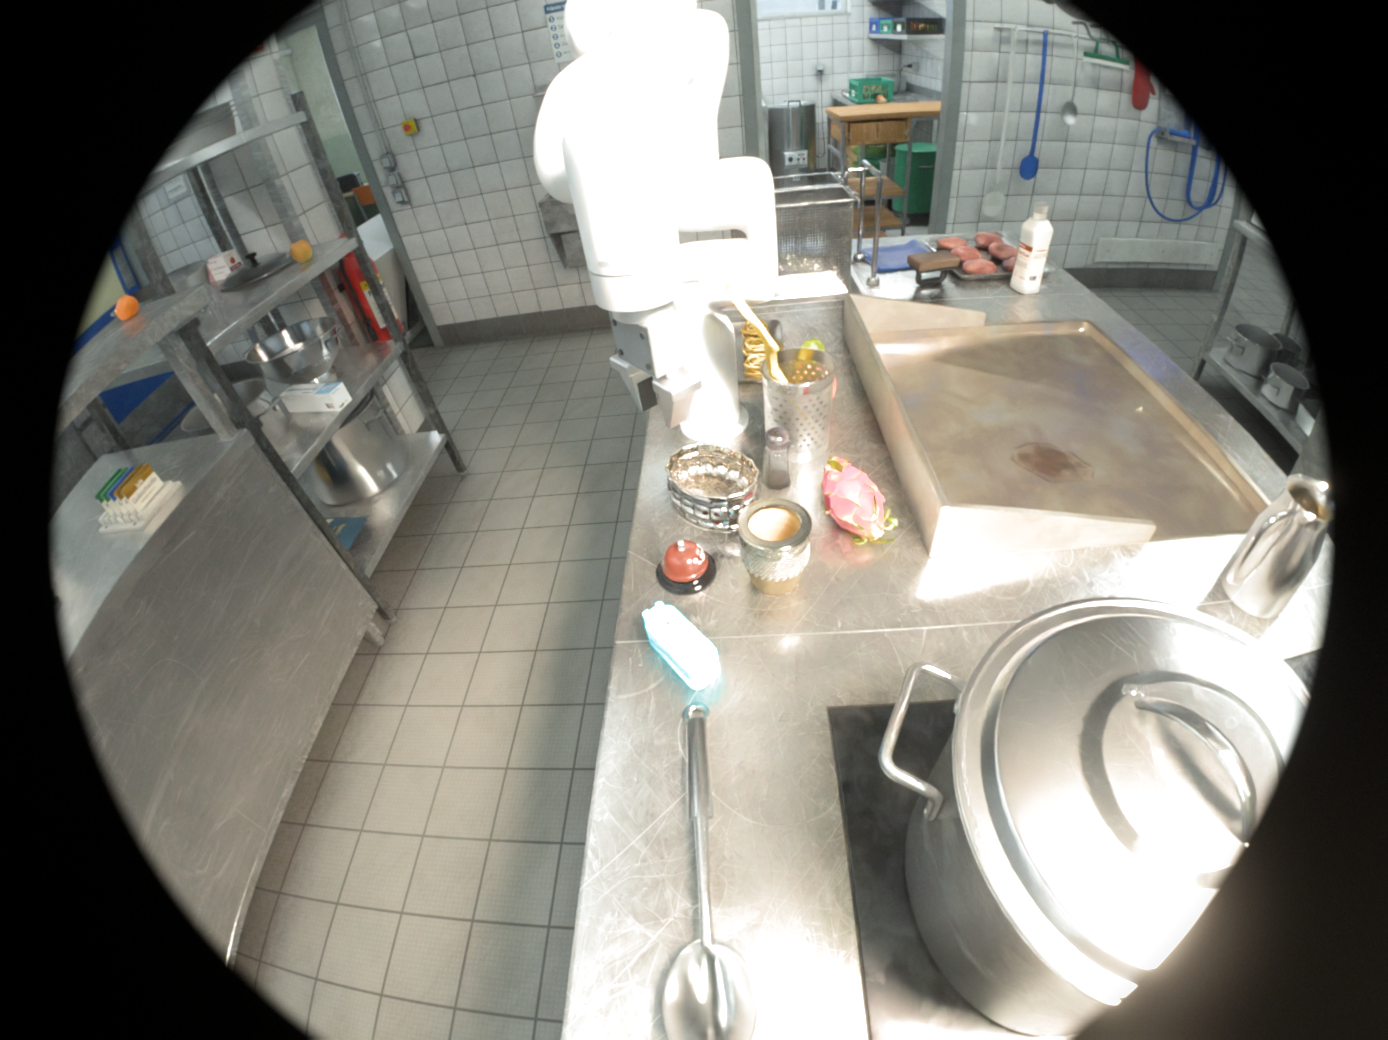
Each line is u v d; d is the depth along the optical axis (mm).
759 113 2900
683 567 718
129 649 981
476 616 1976
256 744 1296
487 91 2703
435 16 2430
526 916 1263
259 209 1808
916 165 4146
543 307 3566
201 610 1181
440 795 1508
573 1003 424
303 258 1672
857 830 502
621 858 509
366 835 1437
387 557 2261
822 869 482
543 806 1462
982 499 825
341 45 2481
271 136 1701
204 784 1121
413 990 1149
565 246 3011
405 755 1608
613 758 583
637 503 878
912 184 4255
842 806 521
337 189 1734
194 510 1181
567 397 3030
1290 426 1896
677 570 720
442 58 2580
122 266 3028
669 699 626
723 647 667
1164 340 2812
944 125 2764
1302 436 1845
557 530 2256
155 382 3425
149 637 1036
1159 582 649
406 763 1589
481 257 3340
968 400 1013
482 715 1684
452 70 2623
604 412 2872
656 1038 400
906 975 410
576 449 2659
